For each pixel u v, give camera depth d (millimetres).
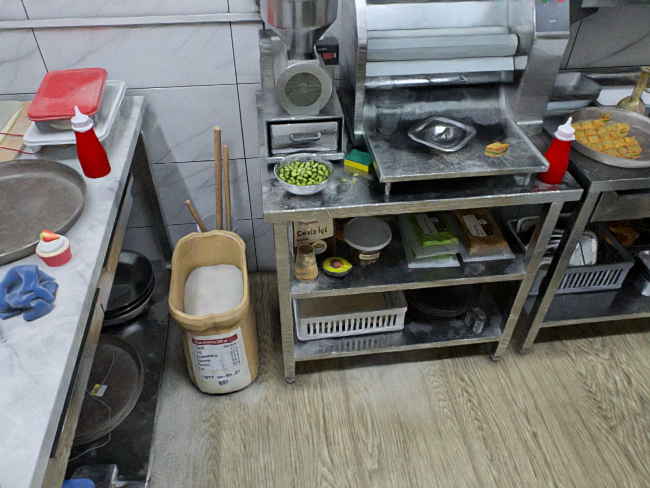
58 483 936
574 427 1828
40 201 1298
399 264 1719
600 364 2029
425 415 1857
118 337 1799
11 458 808
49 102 1414
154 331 1912
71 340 981
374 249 1638
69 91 1465
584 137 1581
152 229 2147
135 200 2041
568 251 1679
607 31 1826
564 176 1497
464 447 1769
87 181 1366
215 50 1694
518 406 1888
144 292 1868
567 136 1375
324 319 1816
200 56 1700
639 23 1821
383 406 1882
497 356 2001
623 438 1800
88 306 1075
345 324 1858
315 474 1694
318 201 1394
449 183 1464
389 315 1949
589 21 1793
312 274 1630
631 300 2014
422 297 2021
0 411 868
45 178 1372
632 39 1858
